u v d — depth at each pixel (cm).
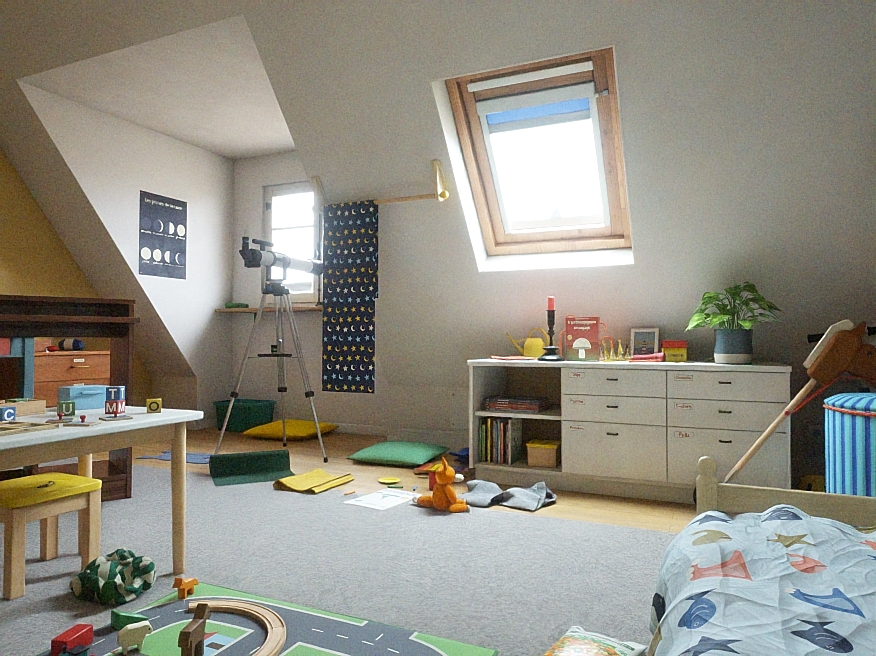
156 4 295.1
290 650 137.3
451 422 383.3
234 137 455.9
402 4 256.1
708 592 72.6
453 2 248.8
